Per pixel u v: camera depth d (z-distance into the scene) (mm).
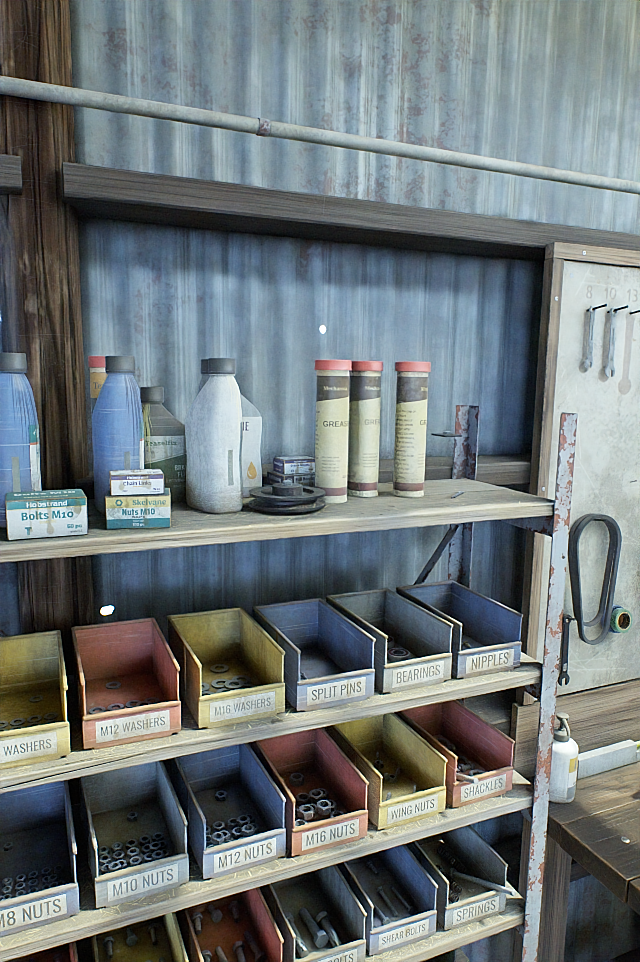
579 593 1536
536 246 1429
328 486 1122
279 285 1385
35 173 1065
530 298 1628
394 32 1389
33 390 1112
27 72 1041
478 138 1508
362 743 1363
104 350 1270
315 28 1336
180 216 1196
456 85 1462
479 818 1204
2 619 1274
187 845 1104
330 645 1231
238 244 1344
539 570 1524
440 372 1560
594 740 1687
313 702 1052
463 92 1480
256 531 954
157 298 1302
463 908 1247
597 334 1499
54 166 1084
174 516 1009
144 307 1287
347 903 1213
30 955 1162
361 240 1387
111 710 1029
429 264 1521
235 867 1044
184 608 1400
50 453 1134
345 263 1437
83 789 1081
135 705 1045
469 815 1194
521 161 1575
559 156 1600
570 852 1424
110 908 973
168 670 1025
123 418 968
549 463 1488
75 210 1144
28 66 1040
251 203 1179
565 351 1471
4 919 917
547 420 1468
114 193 1091
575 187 1642
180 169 1272
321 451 1119
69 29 1103
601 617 1591
